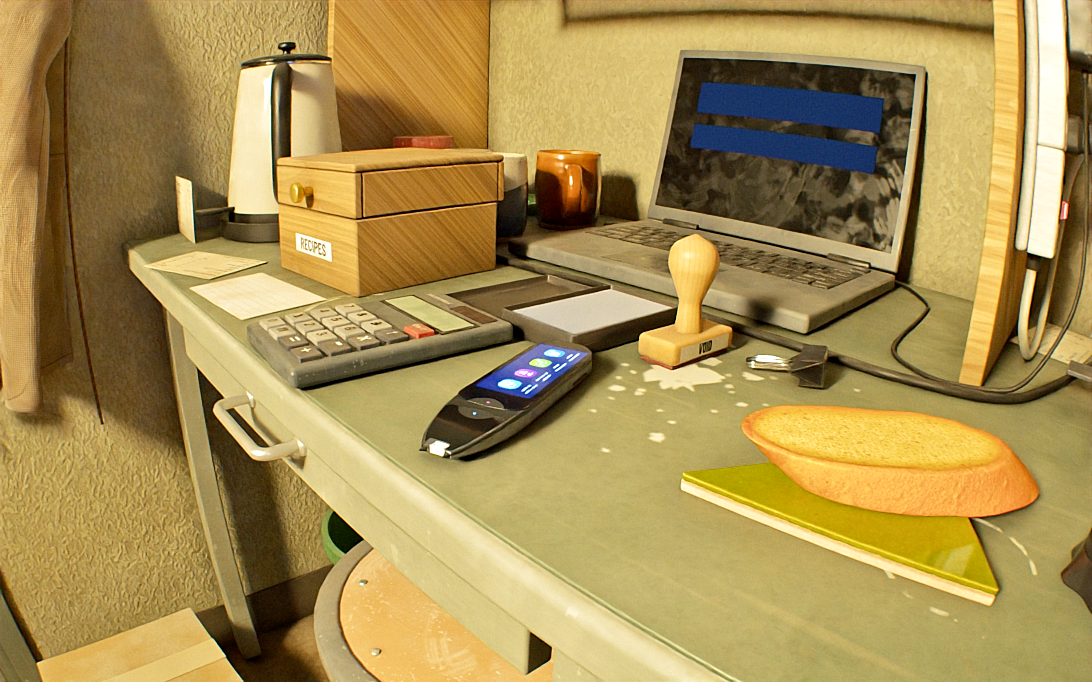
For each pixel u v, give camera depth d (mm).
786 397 364
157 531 939
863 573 212
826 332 477
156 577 949
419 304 470
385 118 993
